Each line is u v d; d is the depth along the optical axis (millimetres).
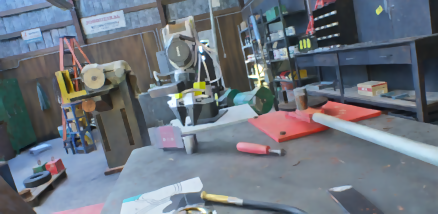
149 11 7926
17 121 6850
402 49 2234
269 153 637
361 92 3022
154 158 819
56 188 3487
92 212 2228
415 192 379
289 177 509
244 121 1079
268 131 785
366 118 729
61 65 5887
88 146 5079
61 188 3443
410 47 2139
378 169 463
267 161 606
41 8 7533
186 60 707
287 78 4876
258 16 5679
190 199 512
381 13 2563
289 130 749
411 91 2694
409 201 363
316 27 3860
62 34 7700
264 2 6105
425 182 396
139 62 7887
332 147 599
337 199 396
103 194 2943
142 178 677
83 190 3198
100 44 7687
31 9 7478
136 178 687
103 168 3893
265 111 2382
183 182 597
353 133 537
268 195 464
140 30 7923
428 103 2219
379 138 466
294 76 4506
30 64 7515
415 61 2130
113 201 581
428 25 2128
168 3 7926
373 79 3249
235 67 8264
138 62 7884
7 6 7440
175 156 792
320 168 516
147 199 553
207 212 398
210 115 1187
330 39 3619
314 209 396
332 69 4106
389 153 510
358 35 3359
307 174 505
